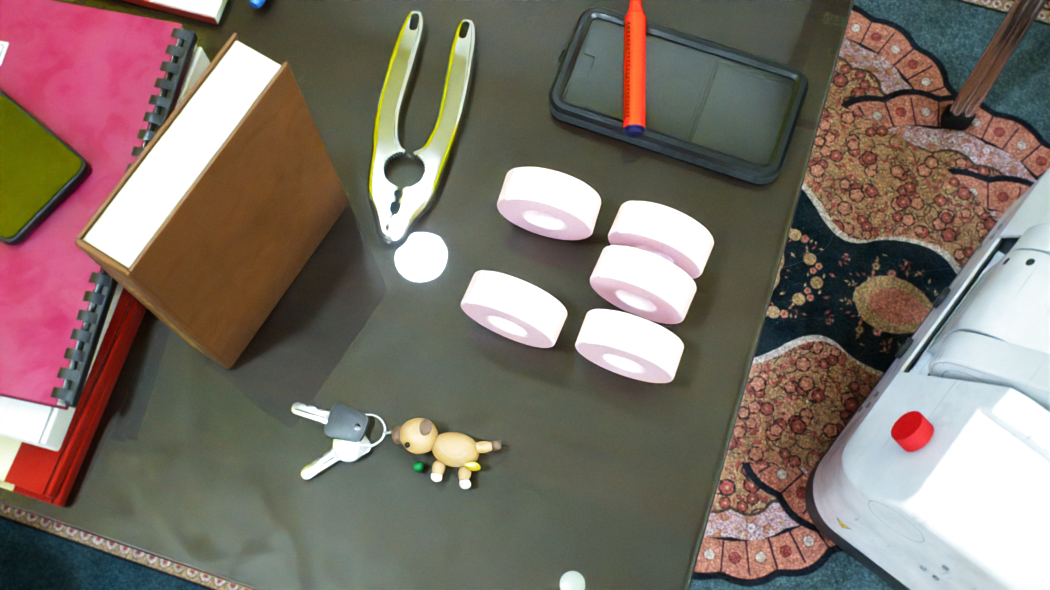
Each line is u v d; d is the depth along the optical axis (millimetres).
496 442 848
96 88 878
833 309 1668
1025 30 1512
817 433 1618
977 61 1774
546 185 846
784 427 1622
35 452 842
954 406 1273
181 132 702
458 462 843
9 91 879
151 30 891
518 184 855
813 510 1514
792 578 1564
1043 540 1202
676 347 827
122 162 860
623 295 868
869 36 1790
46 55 887
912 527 1255
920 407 1314
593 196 860
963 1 1803
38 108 874
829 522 1460
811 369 1644
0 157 852
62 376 814
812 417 1625
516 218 888
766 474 1604
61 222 848
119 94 876
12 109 863
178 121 704
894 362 1522
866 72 1773
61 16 896
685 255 838
